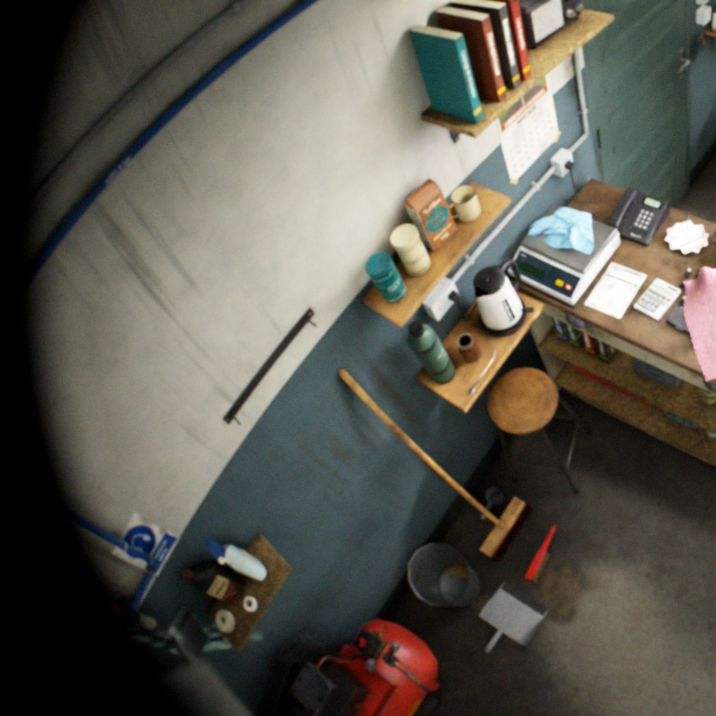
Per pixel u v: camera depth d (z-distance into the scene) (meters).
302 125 1.223
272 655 1.483
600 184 2.599
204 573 1.109
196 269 1.039
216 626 1.211
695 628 2.306
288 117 1.173
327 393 1.593
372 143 1.472
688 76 3.257
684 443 2.744
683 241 2.367
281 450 1.445
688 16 2.962
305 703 1.324
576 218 2.320
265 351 1.316
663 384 2.558
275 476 1.436
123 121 0.743
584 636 2.268
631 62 2.630
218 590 1.153
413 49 1.474
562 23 1.832
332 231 1.441
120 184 0.779
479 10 1.479
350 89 1.325
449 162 1.807
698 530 2.596
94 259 0.752
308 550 1.634
